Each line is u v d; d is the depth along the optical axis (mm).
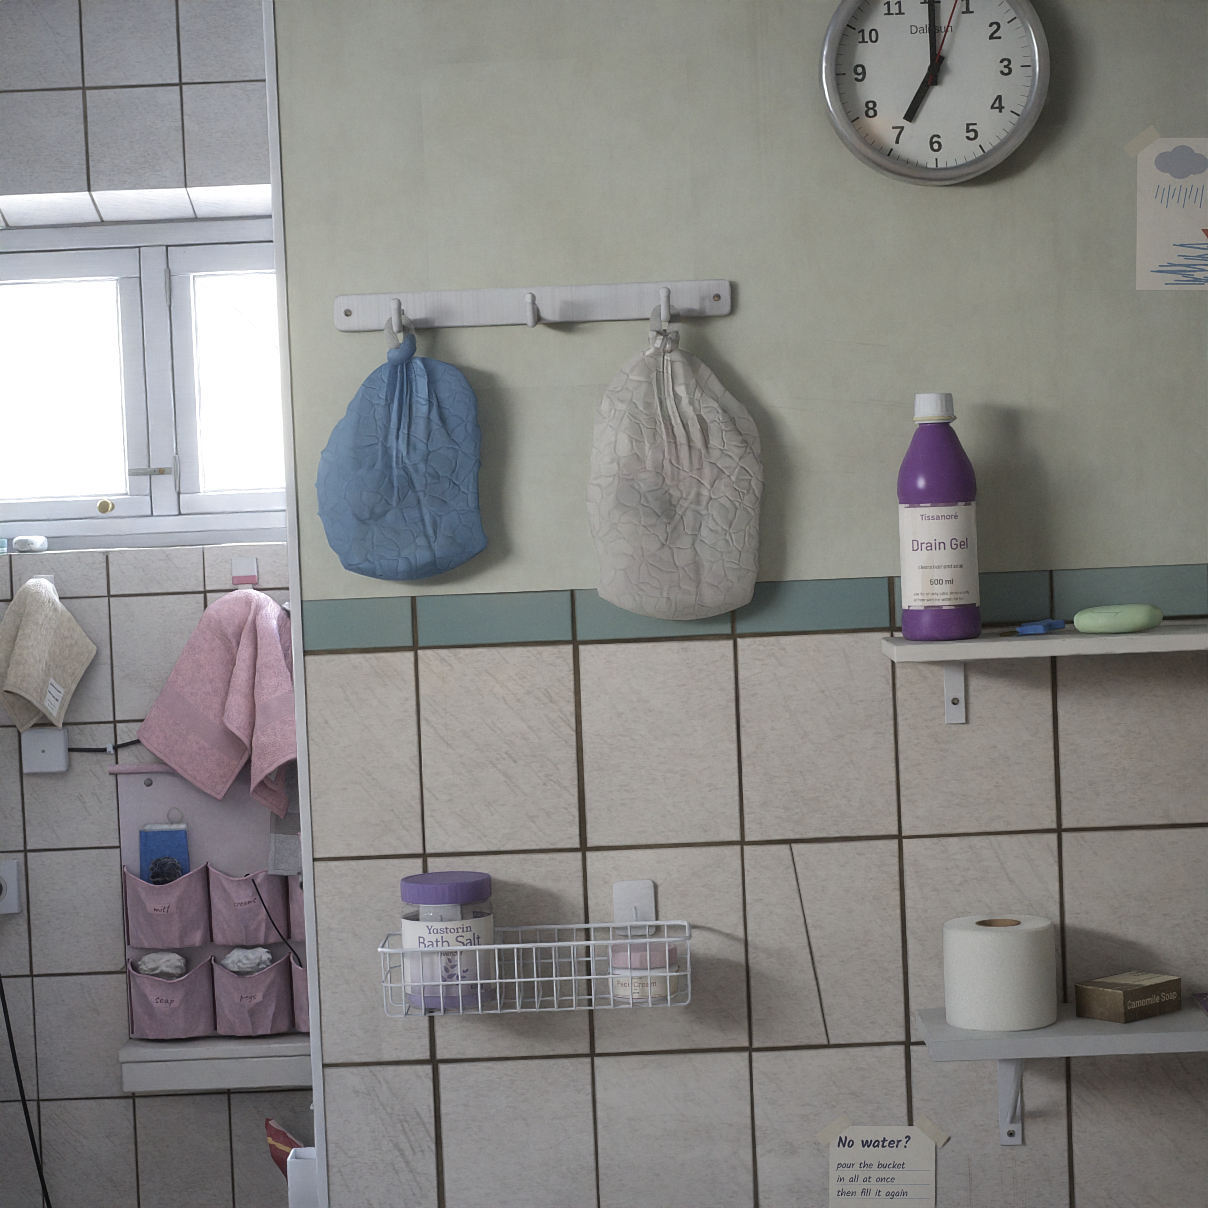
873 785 2825
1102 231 2799
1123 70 2793
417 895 2729
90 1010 4689
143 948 4644
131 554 4654
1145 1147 2840
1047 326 2804
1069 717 2821
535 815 2830
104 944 4683
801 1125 2842
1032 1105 2838
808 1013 2837
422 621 2822
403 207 2804
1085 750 2823
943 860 2828
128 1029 4689
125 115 4623
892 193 2800
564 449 2814
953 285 2803
